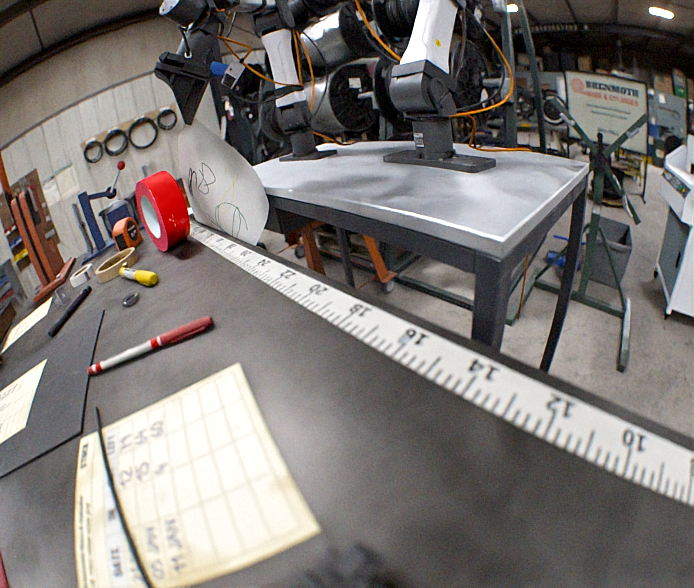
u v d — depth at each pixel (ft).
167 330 0.836
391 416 0.481
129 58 8.936
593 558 0.179
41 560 0.188
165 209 1.336
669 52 11.539
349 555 0.244
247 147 14.721
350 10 4.280
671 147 10.906
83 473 0.403
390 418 0.478
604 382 3.029
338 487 0.390
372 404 0.510
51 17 3.876
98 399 0.607
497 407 0.437
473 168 1.191
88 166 9.395
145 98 10.175
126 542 0.293
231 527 0.341
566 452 0.329
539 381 0.455
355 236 7.610
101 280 1.410
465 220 0.784
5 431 0.460
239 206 1.553
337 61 5.351
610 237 5.007
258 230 1.605
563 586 0.170
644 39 12.199
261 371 0.629
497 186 1.005
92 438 0.489
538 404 0.414
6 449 0.403
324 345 0.665
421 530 0.310
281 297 0.867
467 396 0.473
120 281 1.337
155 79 10.116
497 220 0.753
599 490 0.254
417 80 1.143
